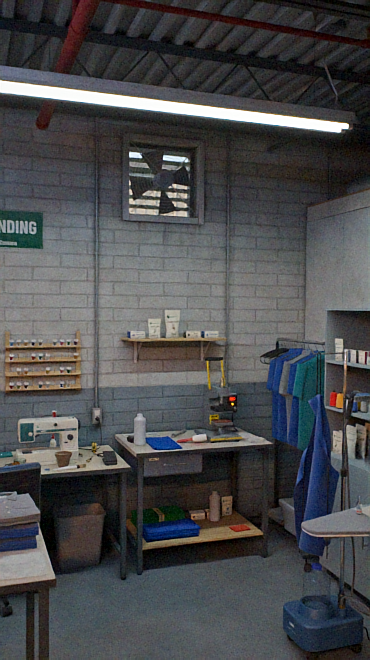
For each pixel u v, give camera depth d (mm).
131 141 4744
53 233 4606
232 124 4945
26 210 4538
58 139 4596
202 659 3239
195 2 3514
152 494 4931
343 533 2629
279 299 5249
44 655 2222
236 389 5143
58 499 4685
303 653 3303
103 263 4739
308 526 2684
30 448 4286
